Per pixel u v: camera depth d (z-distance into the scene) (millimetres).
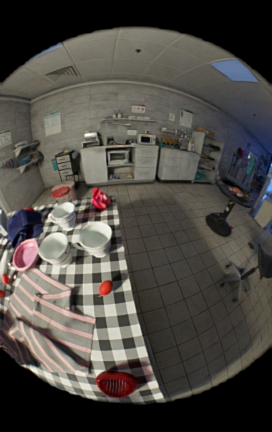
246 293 665
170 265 1074
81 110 1510
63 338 109
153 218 1633
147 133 2135
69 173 1995
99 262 285
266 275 393
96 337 135
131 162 2362
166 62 517
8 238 270
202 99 1556
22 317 104
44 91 794
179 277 966
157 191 2281
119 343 131
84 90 1189
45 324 120
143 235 1383
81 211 451
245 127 1963
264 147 2488
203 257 1128
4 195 982
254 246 1159
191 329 553
